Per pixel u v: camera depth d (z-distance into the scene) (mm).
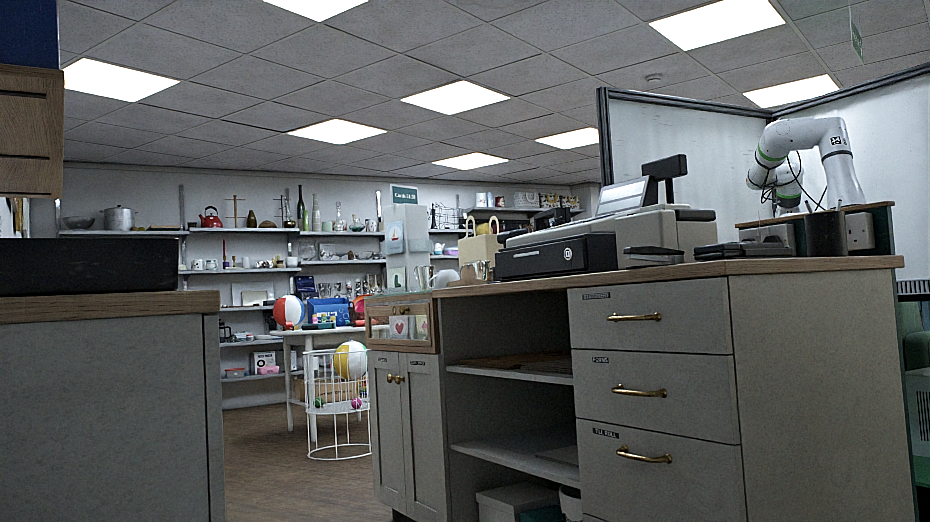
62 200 6022
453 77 4420
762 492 1331
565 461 1930
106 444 782
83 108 4618
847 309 1515
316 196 6944
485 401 2398
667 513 1453
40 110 1389
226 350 6611
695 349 1378
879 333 1569
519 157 6998
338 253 7249
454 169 7417
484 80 4512
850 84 5121
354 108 4965
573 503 1850
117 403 790
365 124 5413
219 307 848
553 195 8387
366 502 3113
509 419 2442
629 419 1543
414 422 2506
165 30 3456
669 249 1527
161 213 6413
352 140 5880
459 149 6464
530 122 5636
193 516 821
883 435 1547
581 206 8785
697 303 1371
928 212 3242
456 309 2367
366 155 6493
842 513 1451
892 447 1560
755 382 1346
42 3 1240
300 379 5084
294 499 3237
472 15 3481
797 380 1410
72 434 766
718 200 3672
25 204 4230
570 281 1706
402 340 2549
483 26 3627
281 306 4963
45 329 760
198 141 5639
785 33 4001
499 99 4941
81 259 790
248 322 6733
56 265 777
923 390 2445
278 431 5153
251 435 5051
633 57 4241
